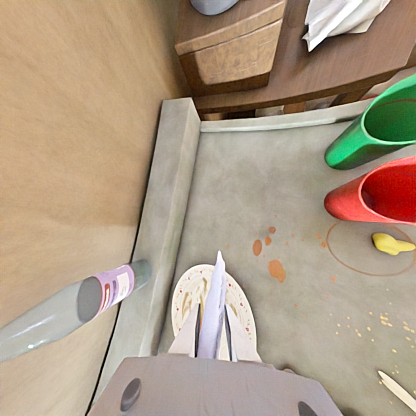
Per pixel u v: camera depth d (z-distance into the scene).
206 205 0.388
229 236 0.355
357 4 0.323
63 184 0.228
